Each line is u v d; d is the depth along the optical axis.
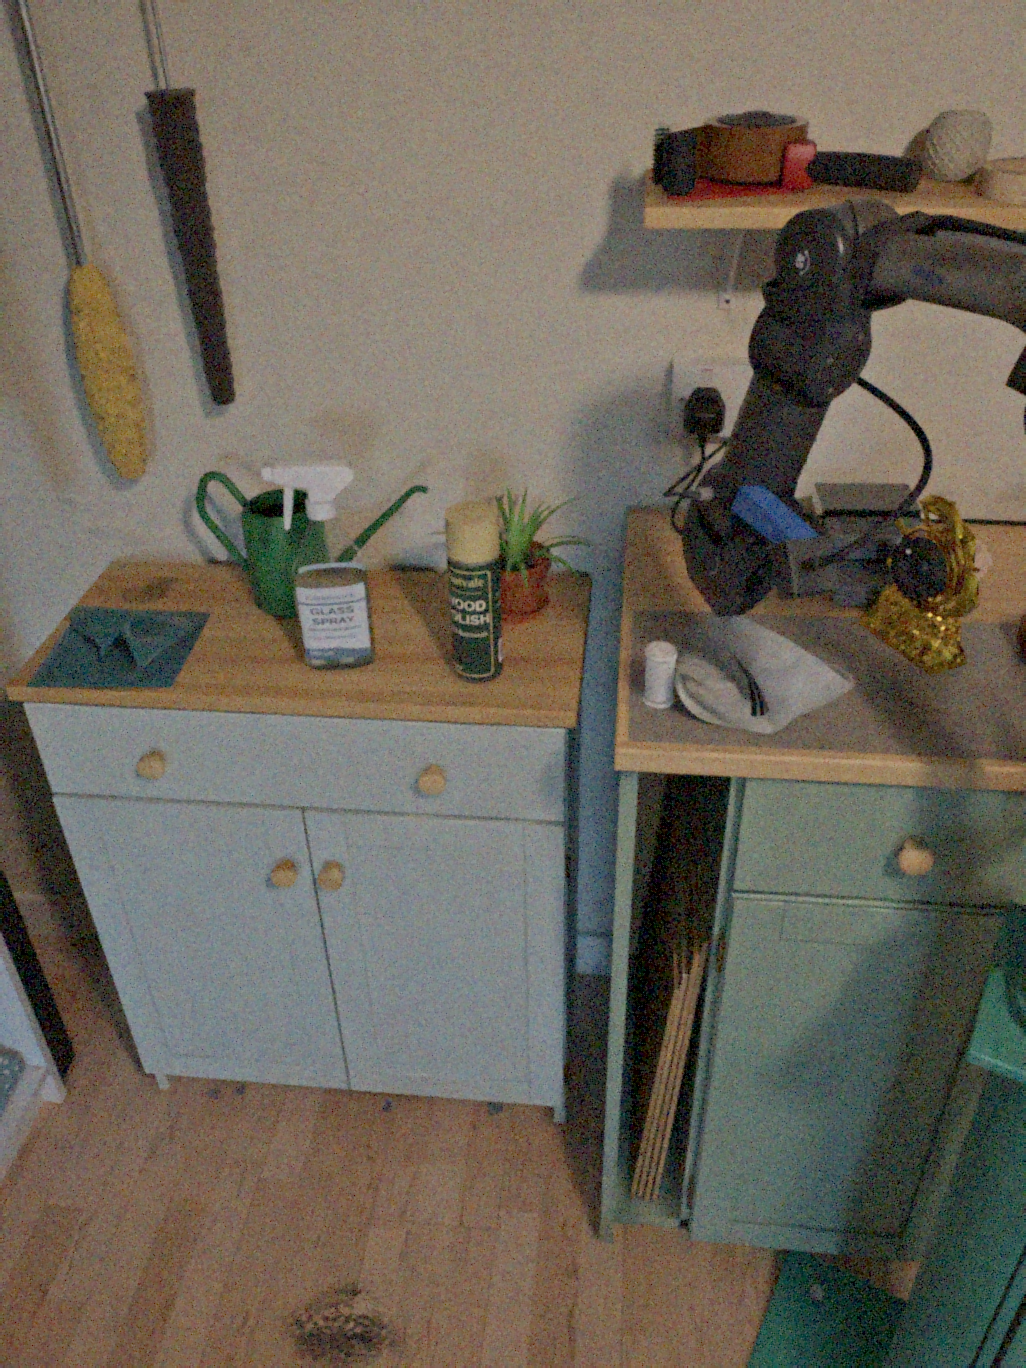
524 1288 1.499
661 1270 1.515
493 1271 1.519
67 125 1.249
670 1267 1.518
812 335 0.803
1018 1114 0.852
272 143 1.236
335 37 1.170
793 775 1.008
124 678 1.291
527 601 1.369
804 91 1.152
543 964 1.467
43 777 1.833
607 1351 1.431
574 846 1.587
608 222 1.245
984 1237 0.935
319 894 1.437
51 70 1.218
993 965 0.861
